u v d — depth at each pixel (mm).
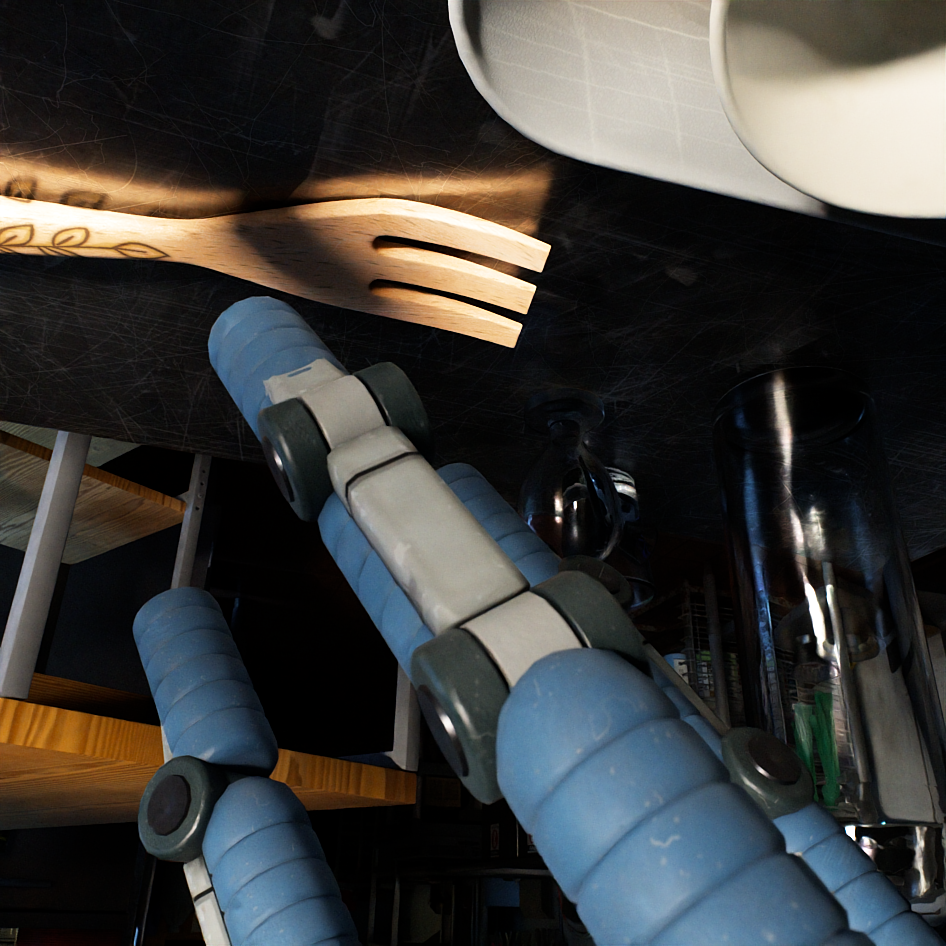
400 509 92
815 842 122
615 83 218
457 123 243
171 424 400
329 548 103
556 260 293
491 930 6037
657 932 59
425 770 4576
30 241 272
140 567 2178
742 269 295
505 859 4164
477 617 80
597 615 76
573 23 205
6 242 272
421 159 255
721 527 491
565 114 220
